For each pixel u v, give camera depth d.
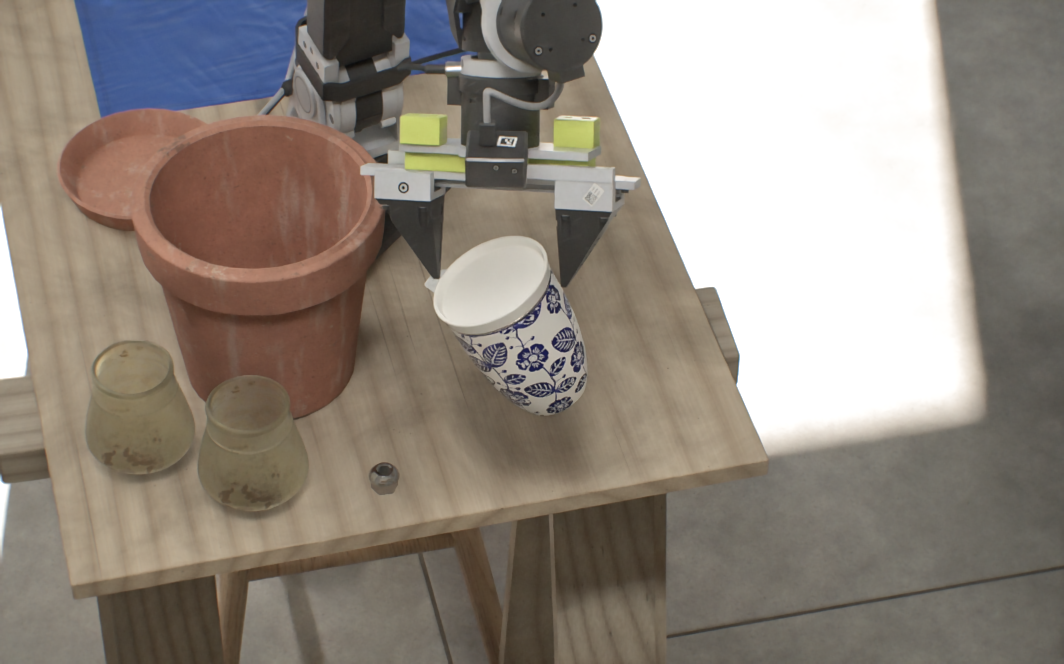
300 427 2.352
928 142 3.769
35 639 3.155
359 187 2.310
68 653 3.141
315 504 2.291
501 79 2.057
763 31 3.936
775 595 3.206
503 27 2.007
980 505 3.305
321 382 2.338
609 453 2.333
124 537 2.264
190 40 2.716
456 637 3.160
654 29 3.938
